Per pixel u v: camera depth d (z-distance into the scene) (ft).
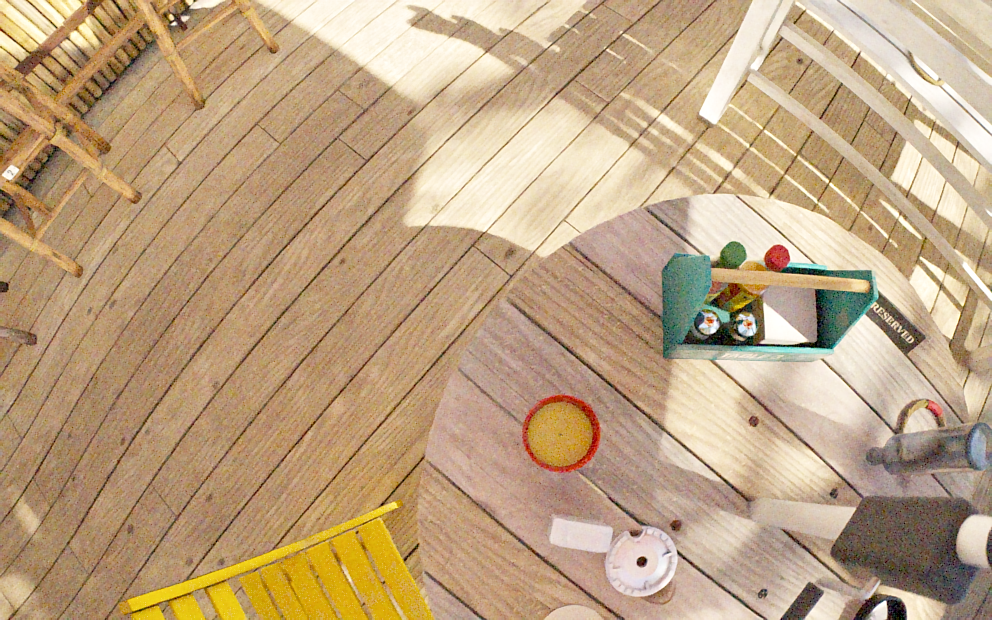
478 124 5.523
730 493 2.464
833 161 5.458
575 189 5.356
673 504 2.459
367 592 3.182
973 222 5.332
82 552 4.503
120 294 5.160
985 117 2.966
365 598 3.173
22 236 4.100
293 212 5.329
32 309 5.134
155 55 5.923
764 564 2.380
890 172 5.450
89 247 5.294
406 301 5.119
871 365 2.588
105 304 5.150
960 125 3.342
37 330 5.072
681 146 5.467
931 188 5.420
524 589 2.378
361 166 5.445
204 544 4.598
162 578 4.492
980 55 5.418
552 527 2.204
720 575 2.375
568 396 2.318
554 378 2.593
